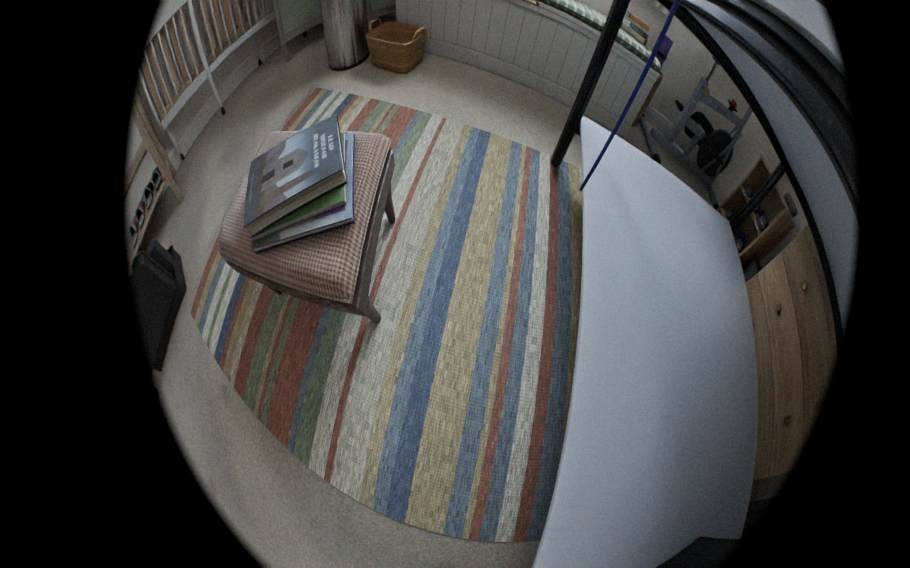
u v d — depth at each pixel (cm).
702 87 95.8
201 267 33.6
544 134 109.4
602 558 14.5
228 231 25.2
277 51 114.7
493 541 28.2
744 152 106.9
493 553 26.1
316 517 18.4
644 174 74.5
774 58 5.8
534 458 42.8
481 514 32.6
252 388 28.7
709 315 48.0
